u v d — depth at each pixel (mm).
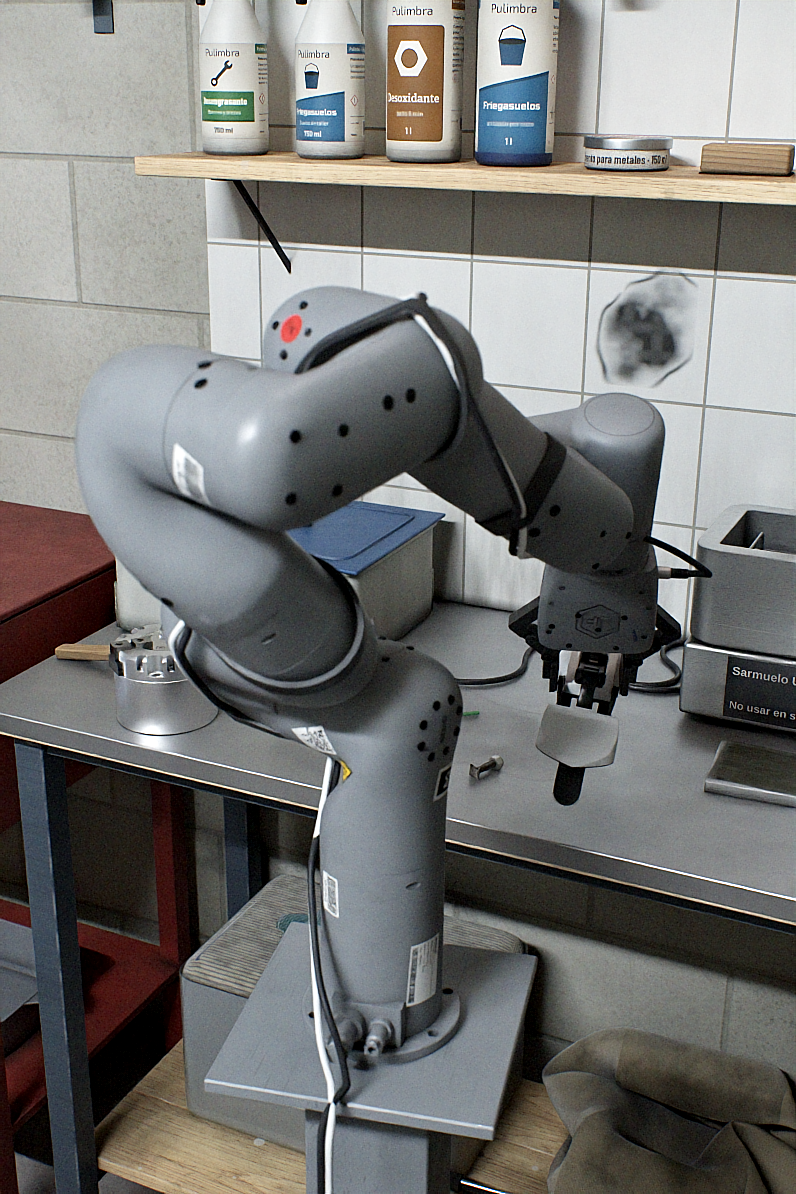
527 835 1335
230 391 766
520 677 1682
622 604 1213
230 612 857
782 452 1665
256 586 855
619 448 1087
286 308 880
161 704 1514
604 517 1026
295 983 1173
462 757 1485
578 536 1020
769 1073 1871
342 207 1803
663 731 1548
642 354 1698
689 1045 1908
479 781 1435
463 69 1605
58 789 1666
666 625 1257
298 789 1431
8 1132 1913
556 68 1554
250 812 2110
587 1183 1751
